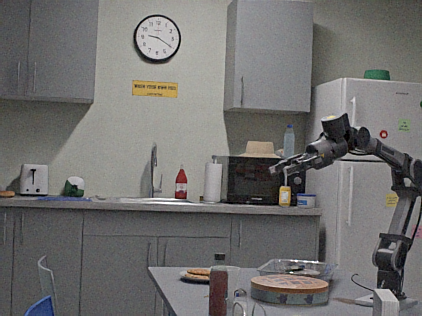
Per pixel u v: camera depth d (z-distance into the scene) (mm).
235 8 4317
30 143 4352
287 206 4055
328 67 4721
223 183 4245
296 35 4342
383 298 1492
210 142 4568
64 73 4076
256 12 4293
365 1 4772
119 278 3879
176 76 4526
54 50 4064
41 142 4365
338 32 4735
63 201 3782
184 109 4536
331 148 1866
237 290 1748
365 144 1938
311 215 4097
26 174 4037
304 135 4689
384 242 2102
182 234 3946
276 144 4652
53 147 4379
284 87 4327
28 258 3786
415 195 2111
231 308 1930
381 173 3994
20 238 3778
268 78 4308
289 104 4334
